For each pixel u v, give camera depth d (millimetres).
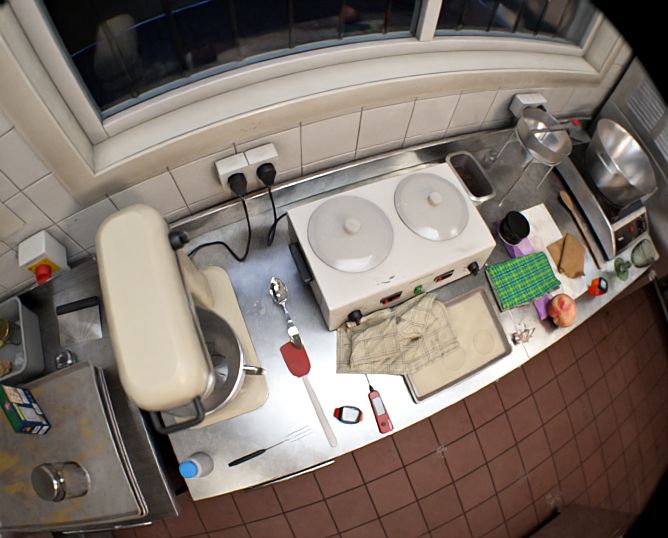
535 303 895
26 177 559
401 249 811
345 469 1591
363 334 854
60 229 747
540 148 767
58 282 899
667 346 1654
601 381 1637
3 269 750
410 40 714
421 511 1499
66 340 896
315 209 848
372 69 724
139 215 554
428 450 1601
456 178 873
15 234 674
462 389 835
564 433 1563
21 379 840
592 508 1095
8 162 500
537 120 842
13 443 738
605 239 913
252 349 842
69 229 763
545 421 1599
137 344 487
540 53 797
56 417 769
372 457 1605
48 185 611
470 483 1527
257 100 693
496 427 1614
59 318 909
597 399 1604
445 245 812
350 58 722
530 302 885
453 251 807
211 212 912
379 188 864
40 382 790
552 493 1451
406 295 864
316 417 829
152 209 571
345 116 794
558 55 806
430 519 1479
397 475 1569
